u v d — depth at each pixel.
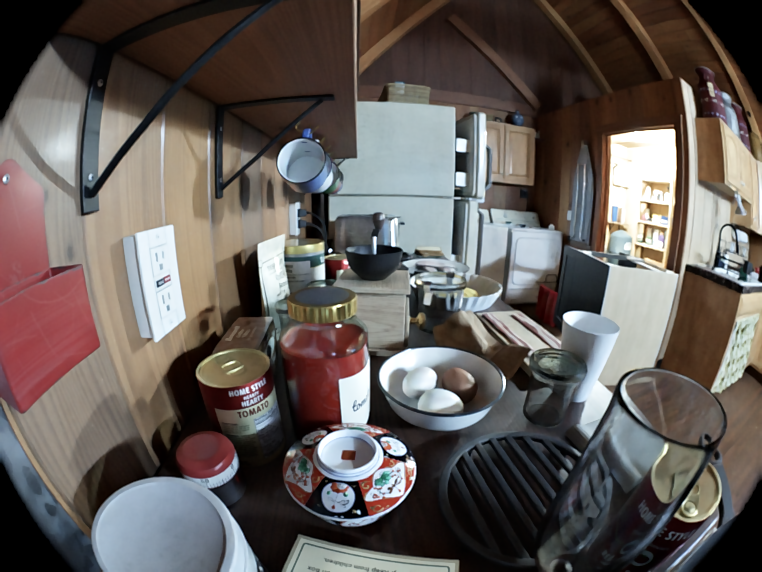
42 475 0.087
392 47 3.196
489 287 0.875
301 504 0.196
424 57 3.266
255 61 0.272
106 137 0.186
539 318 3.108
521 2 2.981
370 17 2.259
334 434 0.254
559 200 3.361
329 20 0.204
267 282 0.545
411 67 3.303
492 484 0.274
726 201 1.552
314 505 0.194
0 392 0.063
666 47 1.750
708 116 1.168
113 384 0.214
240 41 0.218
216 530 0.128
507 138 3.370
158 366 0.299
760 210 1.242
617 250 3.958
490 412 0.392
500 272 3.368
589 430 0.321
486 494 0.245
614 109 2.137
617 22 2.144
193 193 0.383
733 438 0.918
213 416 0.269
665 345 1.888
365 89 3.334
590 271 1.937
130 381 0.242
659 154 3.109
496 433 0.328
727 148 1.084
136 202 0.255
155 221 0.296
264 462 0.294
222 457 0.230
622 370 1.796
